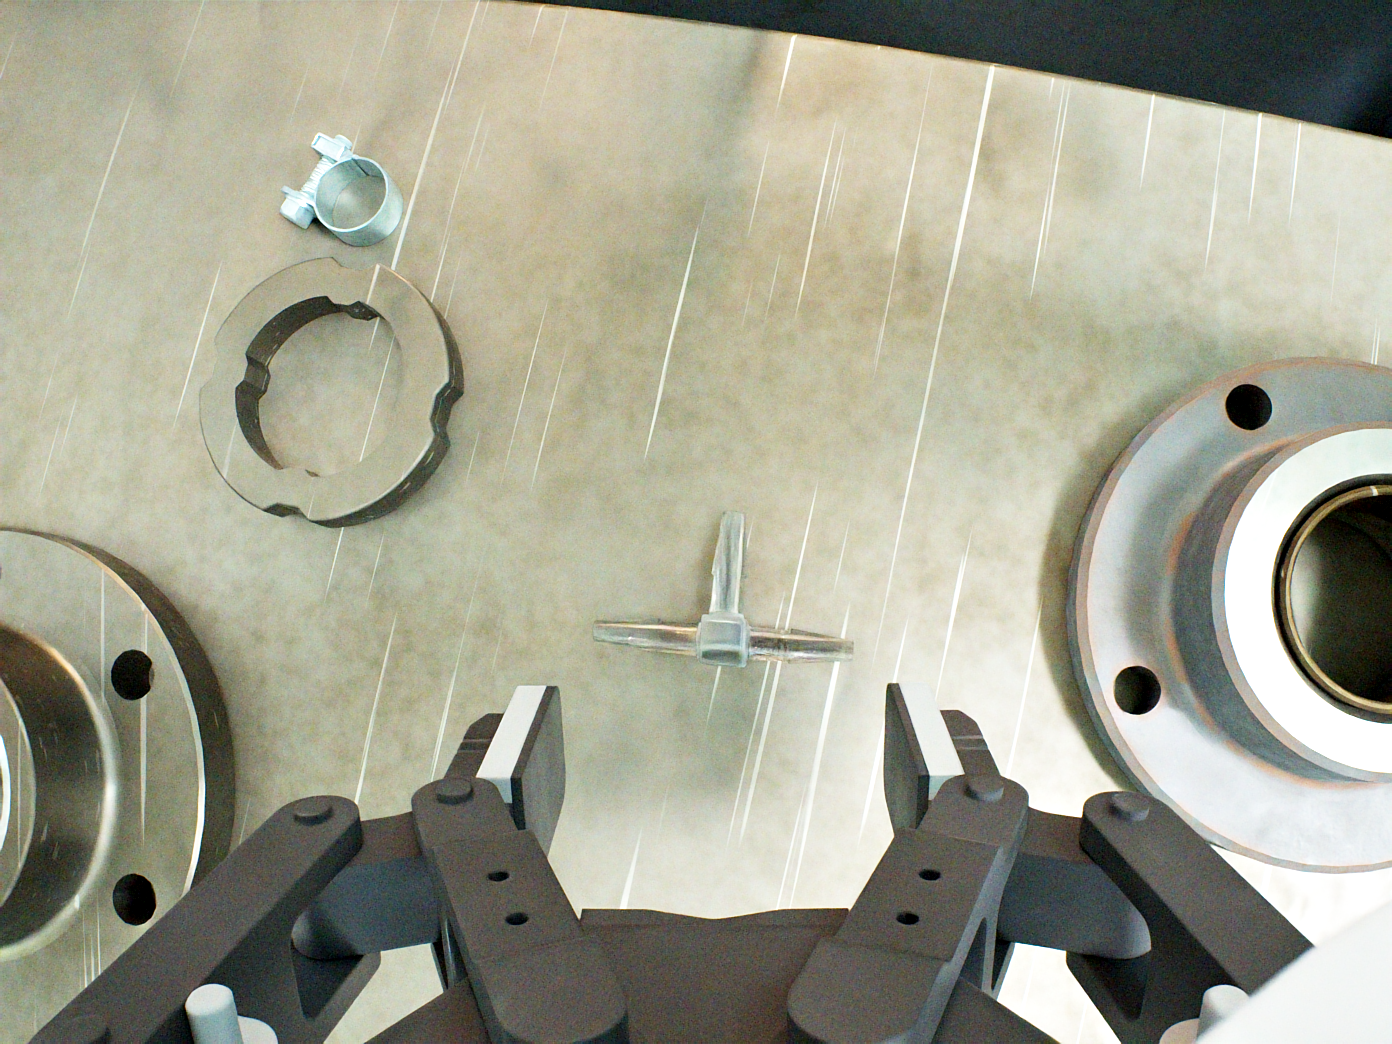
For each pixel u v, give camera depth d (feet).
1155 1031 0.417
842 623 0.843
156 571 0.919
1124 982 0.462
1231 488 0.729
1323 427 0.772
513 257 0.915
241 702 0.895
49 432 0.951
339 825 0.481
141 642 0.857
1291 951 0.376
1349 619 0.796
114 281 0.962
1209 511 0.743
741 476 0.867
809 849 0.825
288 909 0.432
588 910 0.431
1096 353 0.845
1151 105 0.865
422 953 0.850
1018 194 0.869
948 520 0.843
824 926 0.413
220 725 0.878
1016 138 0.875
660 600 0.863
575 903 0.841
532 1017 0.324
